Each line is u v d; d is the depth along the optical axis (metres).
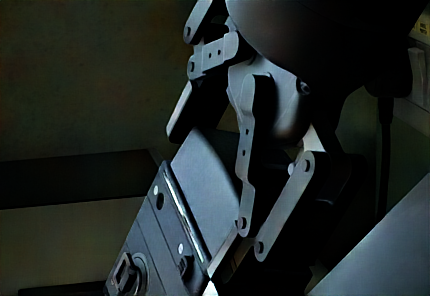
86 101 0.980
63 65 0.967
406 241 0.214
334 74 0.440
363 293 0.206
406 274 0.205
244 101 0.473
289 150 1.034
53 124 0.979
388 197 1.017
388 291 0.203
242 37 0.483
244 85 0.474
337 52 0.432
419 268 0.204
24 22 0.950
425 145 0.922
